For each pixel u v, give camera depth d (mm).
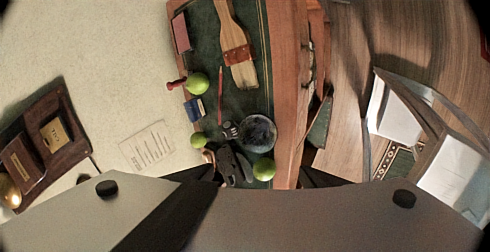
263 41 223
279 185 386
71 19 127
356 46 669
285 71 230
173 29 321
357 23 579
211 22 259
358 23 575
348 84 836
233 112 357
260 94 285
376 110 668
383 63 595
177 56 384
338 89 903
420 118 156
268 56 233
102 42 227
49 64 125
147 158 427
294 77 226
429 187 107
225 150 415
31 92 98
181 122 508
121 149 350
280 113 278
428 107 142
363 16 525
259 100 293
